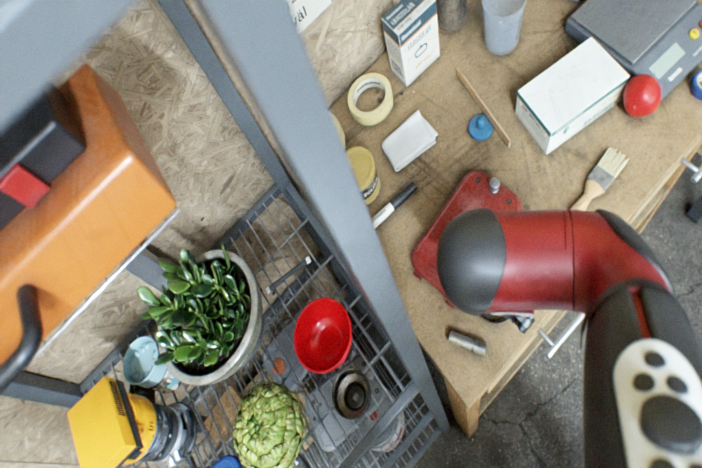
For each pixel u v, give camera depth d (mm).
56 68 135
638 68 821
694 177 858
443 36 1008
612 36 848
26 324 337
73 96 408
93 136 381
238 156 920
